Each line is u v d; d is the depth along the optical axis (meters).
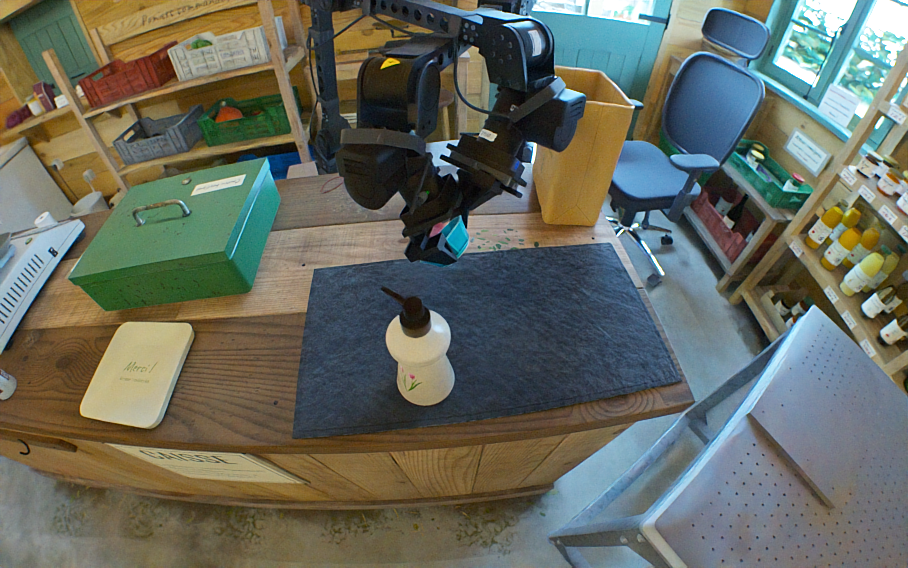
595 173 0.577
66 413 0.384
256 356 0.477
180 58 1.273
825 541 0.374
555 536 0.929
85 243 0.639
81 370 0.434
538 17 1.631
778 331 1.395
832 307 1.333
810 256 1.193
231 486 0.795
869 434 0.478
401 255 0.610
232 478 0.663
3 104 1.263
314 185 0.749
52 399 0.394
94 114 1.247
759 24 0.946
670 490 0.526
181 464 0.564
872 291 1.076
